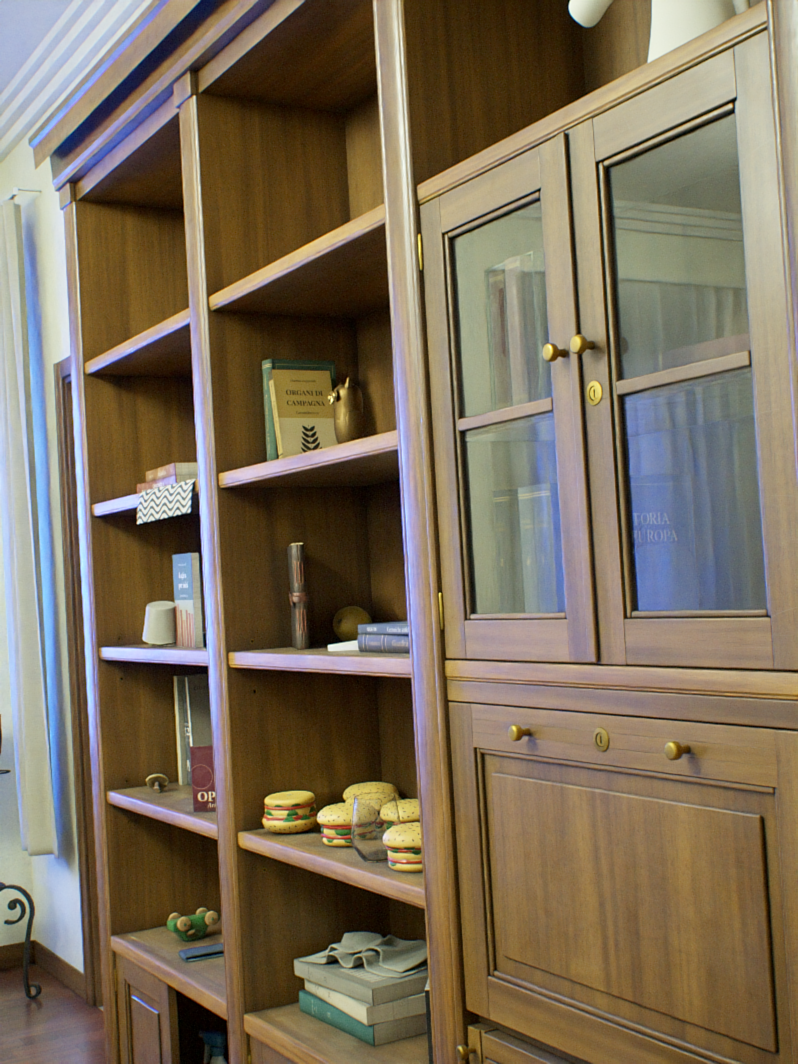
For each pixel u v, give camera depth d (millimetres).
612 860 1742
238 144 2826
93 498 3463
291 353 2860
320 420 2794
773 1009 1514
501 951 1975
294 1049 2532
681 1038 1651
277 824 2669
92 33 4290
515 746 1908
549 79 2217
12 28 4417
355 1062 2417
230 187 2812
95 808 3477
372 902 2885
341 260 2407
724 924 1572
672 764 1632
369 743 2902
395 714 2854
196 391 2816
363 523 2924
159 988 3161
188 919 3311
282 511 2830
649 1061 1687
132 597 3500
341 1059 2436
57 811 5023
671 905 1649
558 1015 1844
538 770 1882
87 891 4713
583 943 1799
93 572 3452
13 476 4882
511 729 1867
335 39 2553
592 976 1785
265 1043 2647
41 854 4826
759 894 1523
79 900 4830
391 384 2823
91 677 3469
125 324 3530
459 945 2043
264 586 2801
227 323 2792
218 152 2802
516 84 2183
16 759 5091
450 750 2054
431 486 2063
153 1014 3216
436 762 2064
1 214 4923
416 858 2259
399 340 2114
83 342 3472
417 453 2080
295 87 2786
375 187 2851
